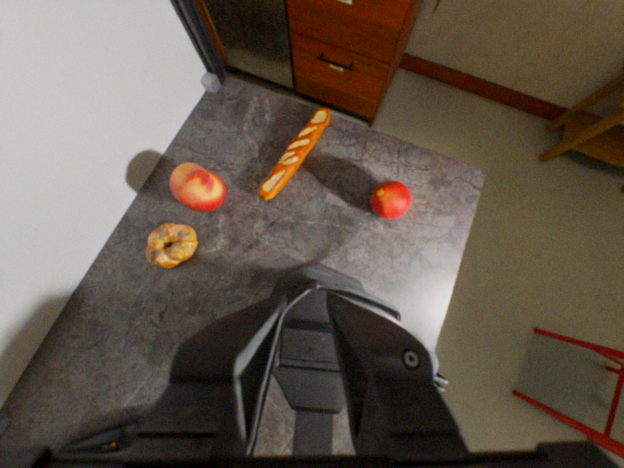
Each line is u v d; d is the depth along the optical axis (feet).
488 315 3.713
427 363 0.210
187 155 1.475
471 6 3.516
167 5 1.133
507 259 3.921
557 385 3.468
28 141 0.866
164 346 1.212
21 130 0.836
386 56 3.037
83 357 1.201
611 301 3.746
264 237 1.346
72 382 1.174
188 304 1.261
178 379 0.198
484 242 3.992
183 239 1.268
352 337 0.273
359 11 2.681
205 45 1.336
